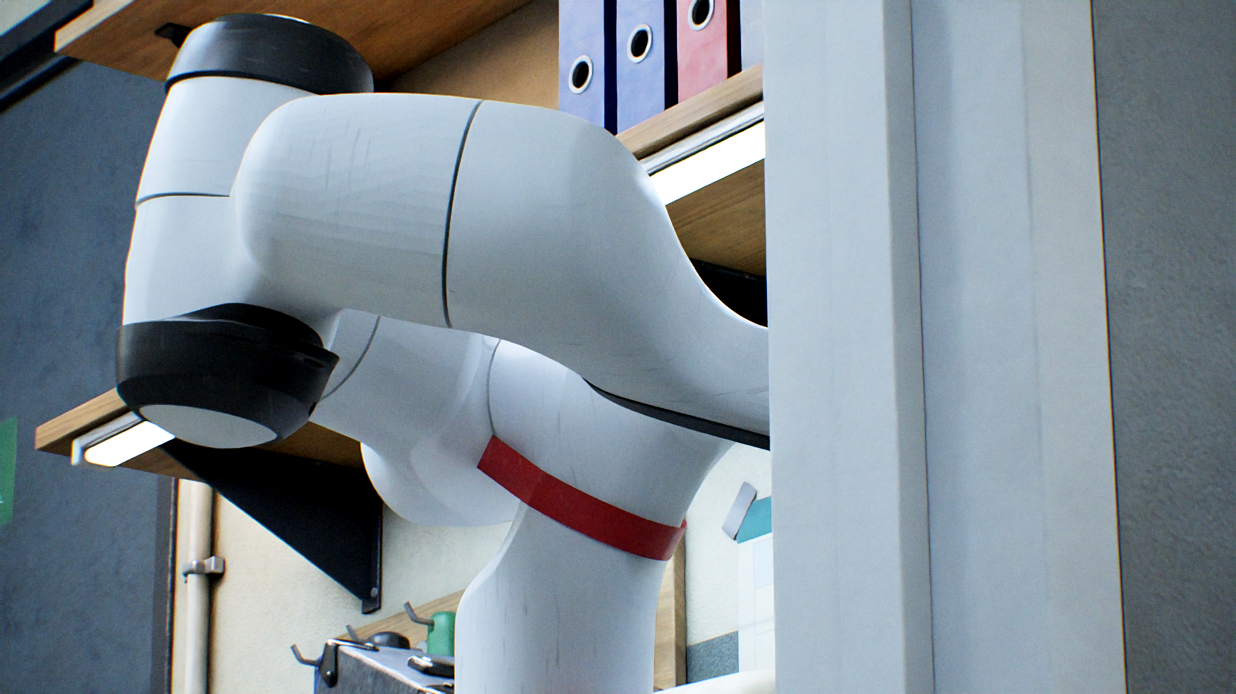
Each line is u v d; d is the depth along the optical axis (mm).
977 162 1097
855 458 1097
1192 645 1067
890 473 1083
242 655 3140
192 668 3166
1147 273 1098
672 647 2634
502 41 2997
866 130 1124
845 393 1107
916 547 1077
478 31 3026
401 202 1680
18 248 3721
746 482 2623
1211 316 1111
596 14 2433
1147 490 1073
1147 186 1109
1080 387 1067
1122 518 1063
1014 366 1066
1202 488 1088
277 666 3091
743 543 2609
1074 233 1083
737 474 2633
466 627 2033
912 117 1124
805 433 1138
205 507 3215
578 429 2016
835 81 1141
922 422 1092
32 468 3601
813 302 1148
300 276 1714
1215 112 1137
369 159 1687
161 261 1777
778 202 1172
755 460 2619
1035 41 1095
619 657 2013
